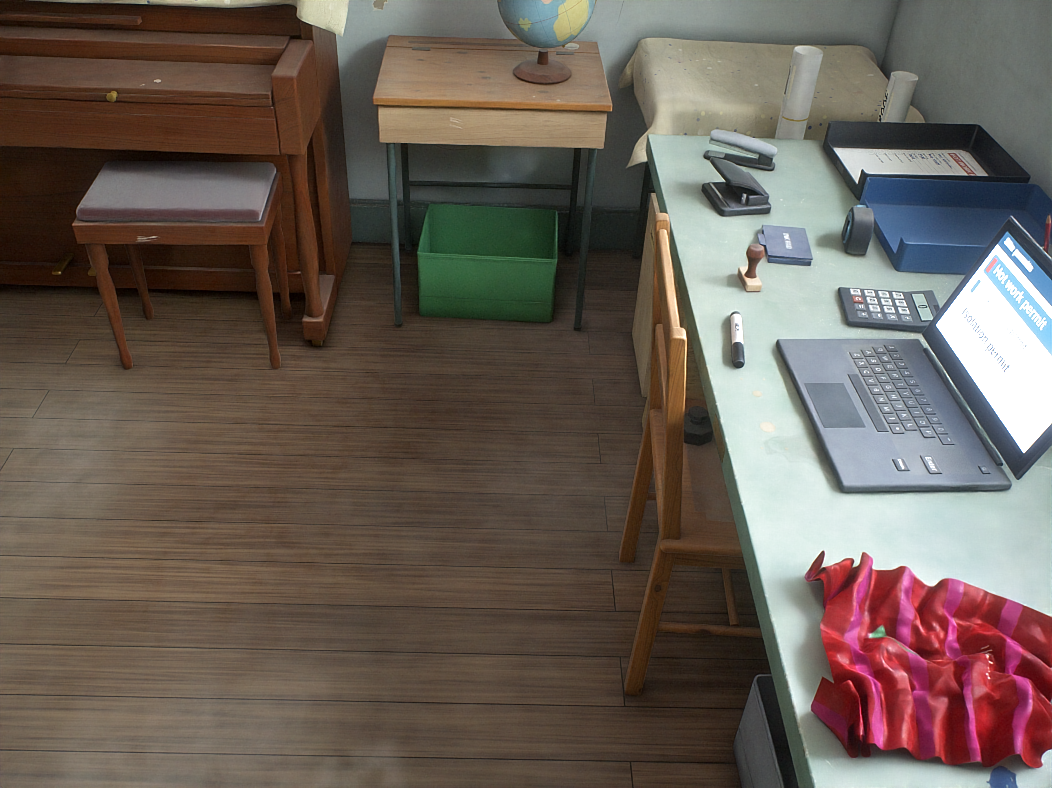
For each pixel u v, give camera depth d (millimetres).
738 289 1635
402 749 1778
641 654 1805
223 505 2244
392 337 2792
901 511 1234
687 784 1746
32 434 2409
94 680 1867
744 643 1995
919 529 1210
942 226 1832
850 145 2102
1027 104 2057
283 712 1829
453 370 2681
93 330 2762
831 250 1752
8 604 2000
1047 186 1973
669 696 1889
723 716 1859
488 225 3013
